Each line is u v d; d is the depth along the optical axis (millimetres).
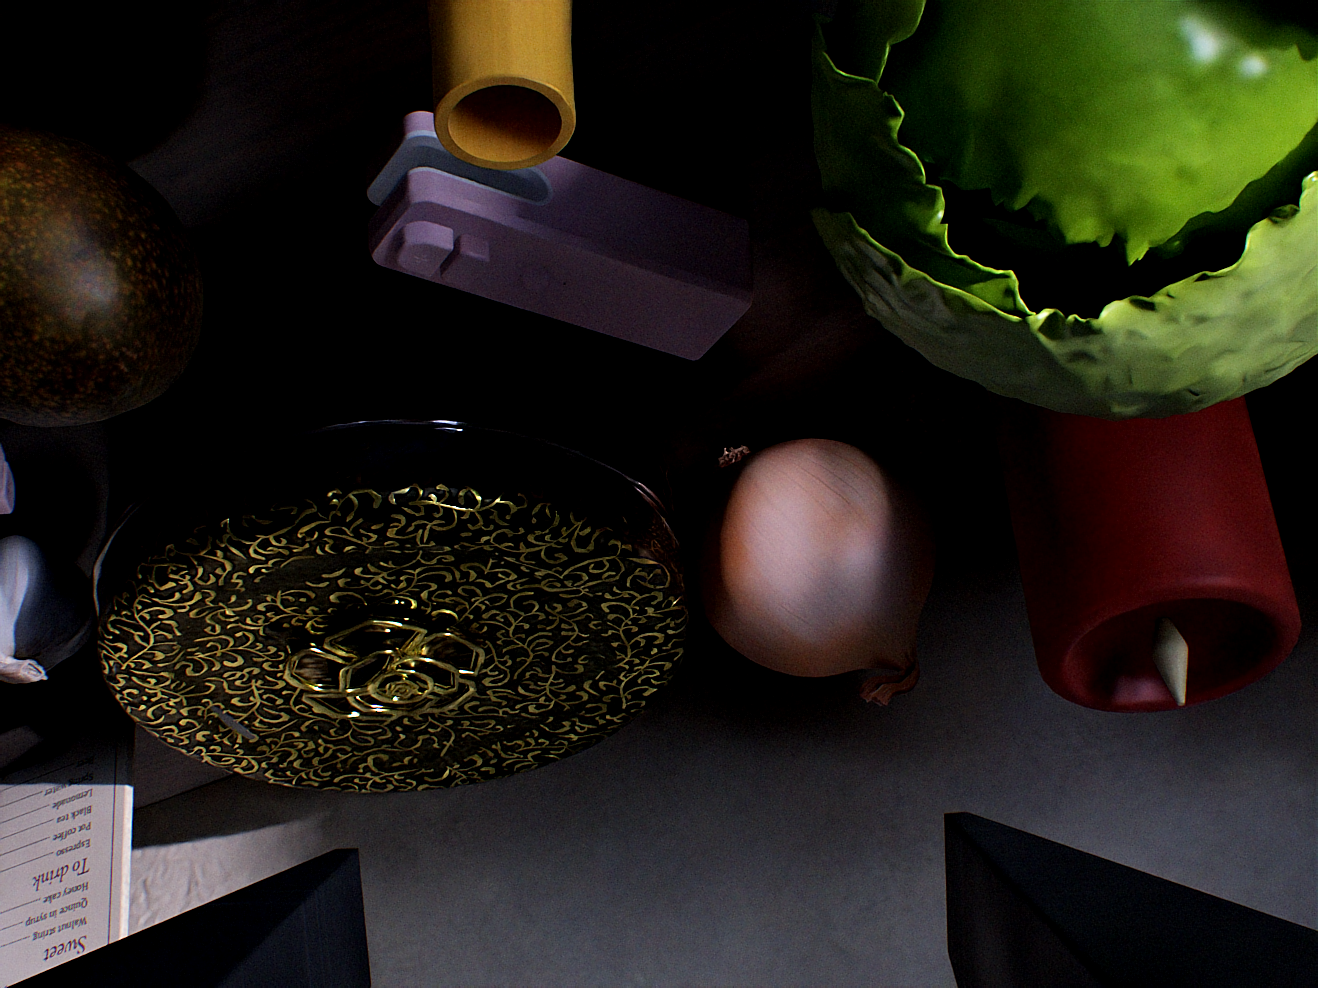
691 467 861
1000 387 577
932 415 848
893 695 823
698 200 748
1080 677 760
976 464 875
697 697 951
